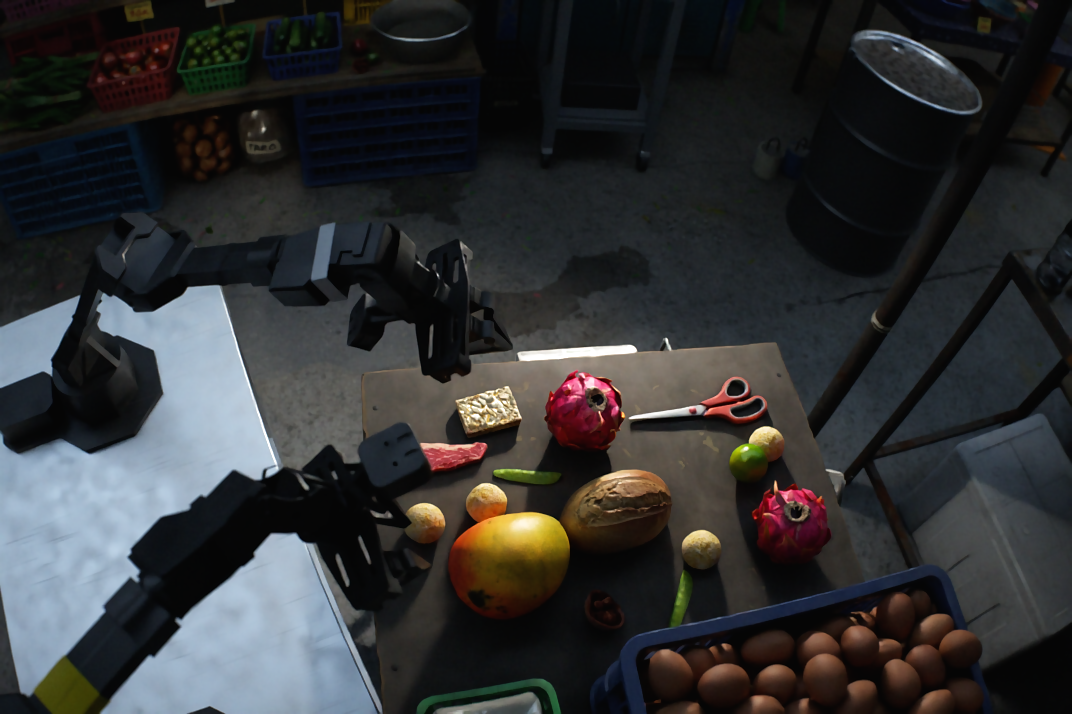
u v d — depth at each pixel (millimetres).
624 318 2187
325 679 826
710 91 3031
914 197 2118
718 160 2718
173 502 943
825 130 2215
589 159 2635
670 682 622
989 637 1496
